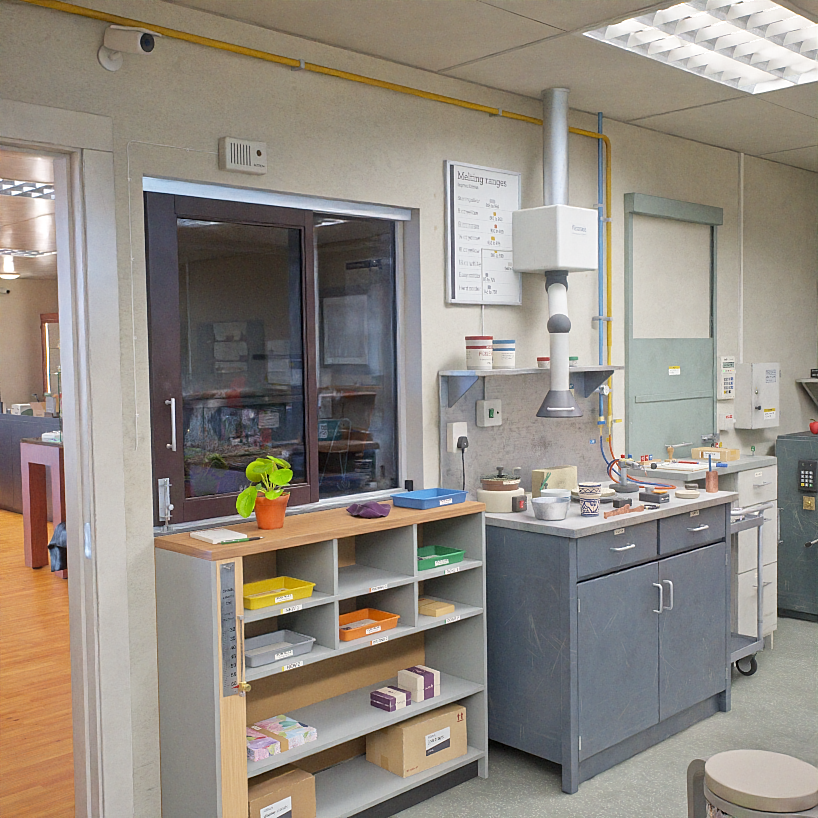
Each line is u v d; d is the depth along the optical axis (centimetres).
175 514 296.1
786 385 563.1
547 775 346.9
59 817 321.6
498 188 384.2
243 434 314.5
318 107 323.1
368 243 354.5
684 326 484.9
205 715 270.0
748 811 79.9
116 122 274.1
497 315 387.9
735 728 387.3
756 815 79.6
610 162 429.1
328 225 341.5
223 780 269.1
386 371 362.4
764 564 475.5
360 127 335.9
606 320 433.1
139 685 283.9
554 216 375.4
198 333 302.0
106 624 274.5
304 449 331.8
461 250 370.7
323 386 341.9
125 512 279.3
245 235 312.9
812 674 449.7
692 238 487.7
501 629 350.4
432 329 362.9
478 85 376.4
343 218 346.1
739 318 520.7
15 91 254.6
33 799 335.0
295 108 316.6
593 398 431.3
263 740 289.2
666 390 471.9
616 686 348.3
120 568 277.0
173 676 281.3
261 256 317.4
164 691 285.3
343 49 329.8
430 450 363.9
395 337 365.0
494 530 350.5
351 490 352.2
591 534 335.3
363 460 355.8
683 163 479.8
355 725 308.1
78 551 275.5
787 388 564.1
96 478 271.2
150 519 284.8
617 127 440.6
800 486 528.3
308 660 288.6
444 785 335.4
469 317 376.6
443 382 365.4
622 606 349.5
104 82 271.4
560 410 365.0
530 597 340.2
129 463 279.7
